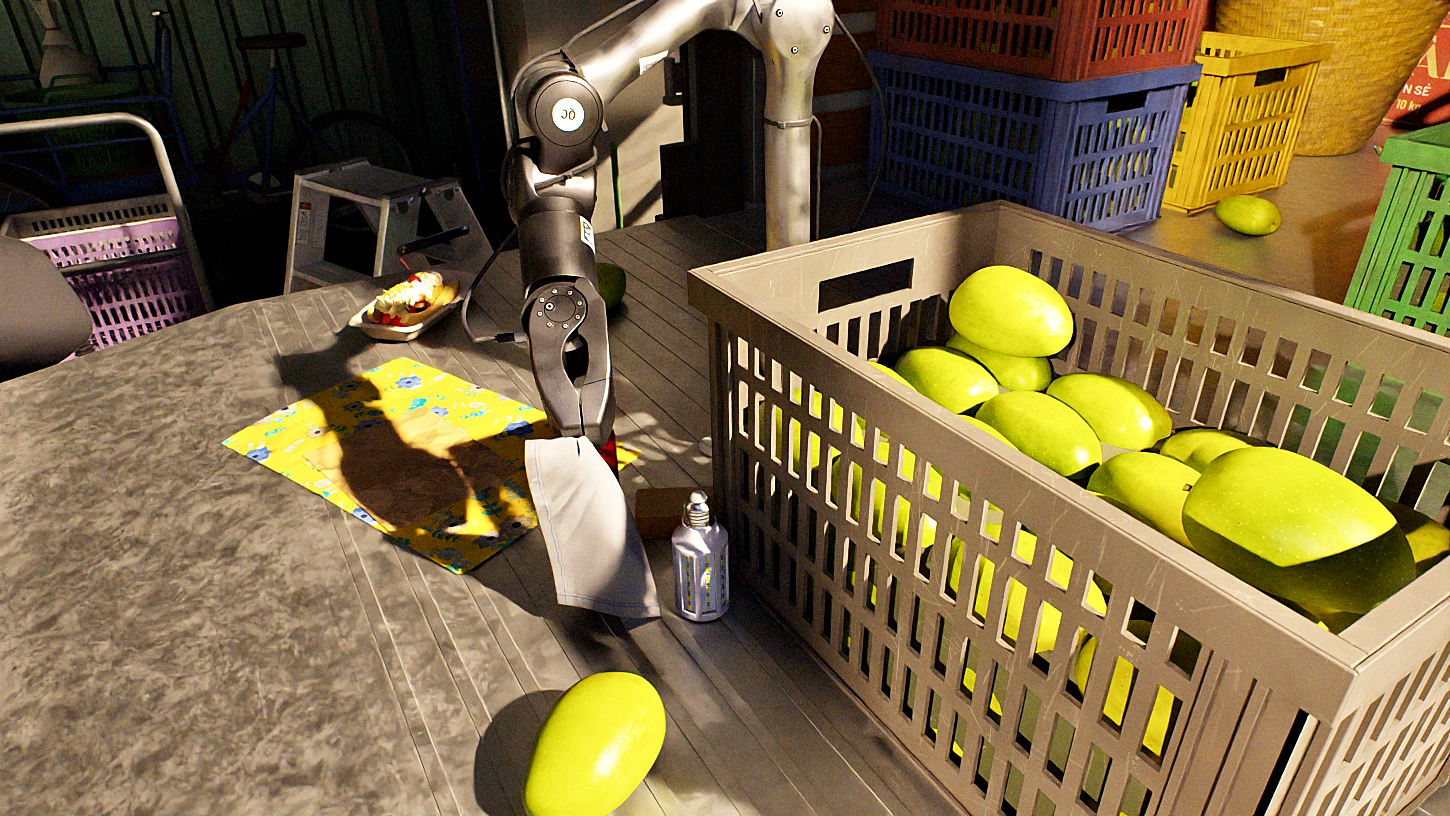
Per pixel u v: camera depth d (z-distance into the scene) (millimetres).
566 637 775
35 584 909
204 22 4110
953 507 532
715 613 786
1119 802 476
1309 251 1600
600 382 694
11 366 1887
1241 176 1849
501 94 2835
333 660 760
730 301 670
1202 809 429
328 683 739
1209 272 699
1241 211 1646
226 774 677
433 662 753
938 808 623
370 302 1458
